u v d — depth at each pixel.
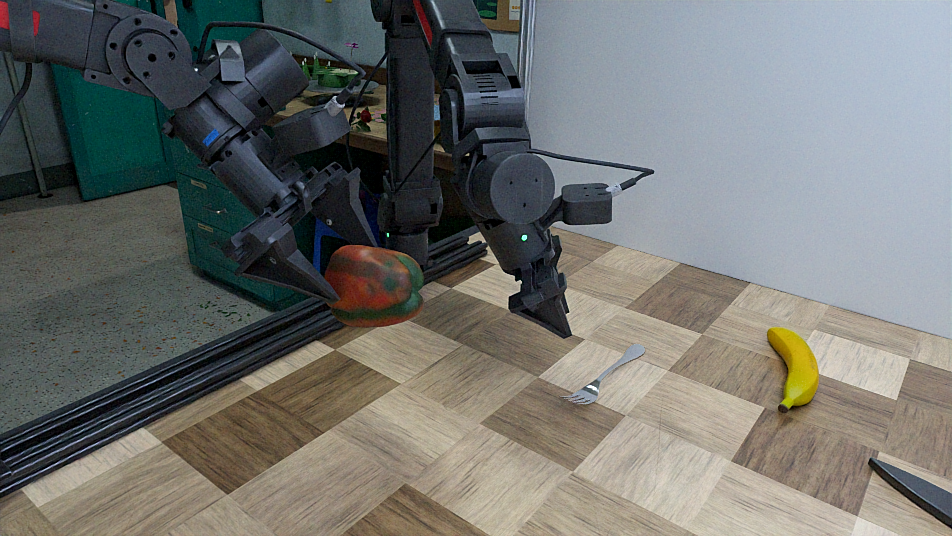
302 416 0.688
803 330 0.879
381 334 0.842
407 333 0.846
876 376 0.783
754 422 0.698
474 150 0.600
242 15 3.022
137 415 0.656
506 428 0.678
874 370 0.795
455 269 1.021
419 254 0.939
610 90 1.050
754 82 0.915
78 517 0.557
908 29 0.790
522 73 1.122
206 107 0.540
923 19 0.778
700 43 0.942
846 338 0.863
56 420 0.645
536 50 1.108
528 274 0.639
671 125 1.007
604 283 0.994
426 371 0.769
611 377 0.767
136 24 0.487
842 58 0.841
